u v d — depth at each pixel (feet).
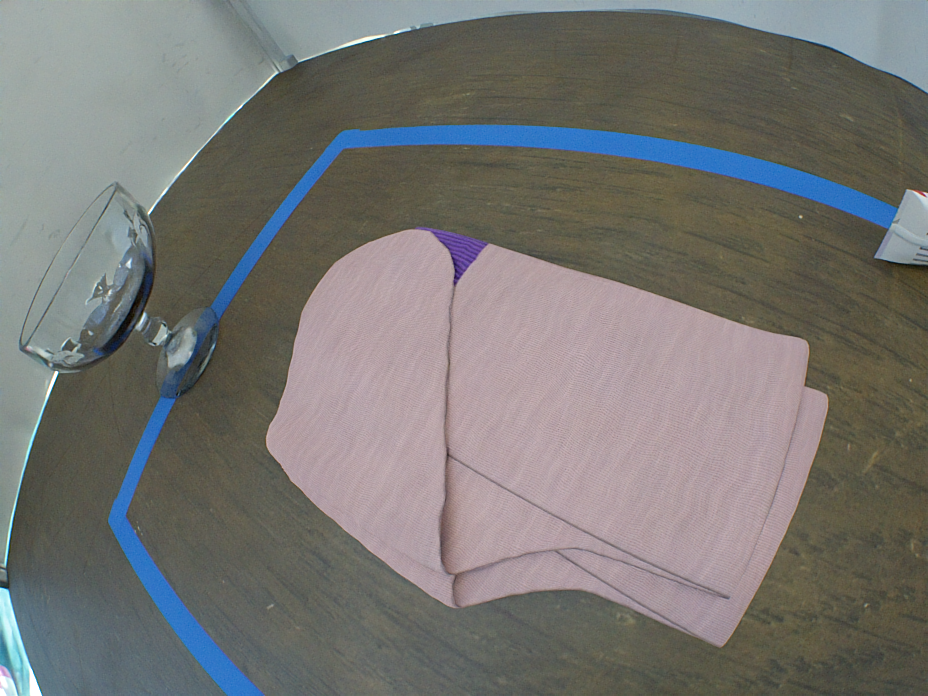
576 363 0.454
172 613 0.505
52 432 1.006
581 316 0.478
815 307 0.388
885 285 0.345
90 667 0.495
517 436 0.440
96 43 0.894
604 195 0.586
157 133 1.345
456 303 0.548
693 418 0.377
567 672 0.324
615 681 0.301
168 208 1.322
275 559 0.498
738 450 0.333
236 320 0.767
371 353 0.553
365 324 0.591
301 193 0.901
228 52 1.439
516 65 0.873
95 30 0.852
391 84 1.048
